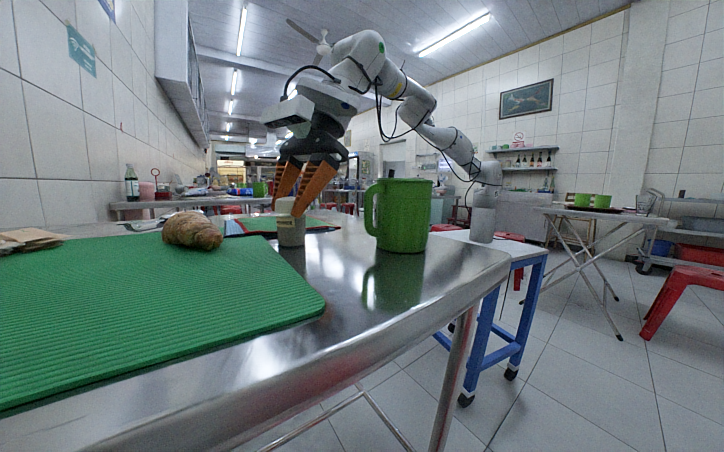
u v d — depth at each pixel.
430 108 0.567
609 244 2.301
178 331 0.108
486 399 0.723
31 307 0.112
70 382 0.070
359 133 7.030
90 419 0.062
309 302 0.151
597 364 0.834
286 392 0.094
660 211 1.686
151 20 1.436
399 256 0.271
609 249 0.981
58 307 0.115
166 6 1.514
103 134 0.857
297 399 0.099
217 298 0.147
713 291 1.430
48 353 0.082
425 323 0.157
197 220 0.259
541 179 2.960
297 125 0.275
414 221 0.274
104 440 0.057
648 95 1.917
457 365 0.317
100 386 0.074
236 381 0.085
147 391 0.075
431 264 0.243
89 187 0.750
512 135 3.252
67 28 0.615
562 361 0.871
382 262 0.249
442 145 0.661
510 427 0.614
